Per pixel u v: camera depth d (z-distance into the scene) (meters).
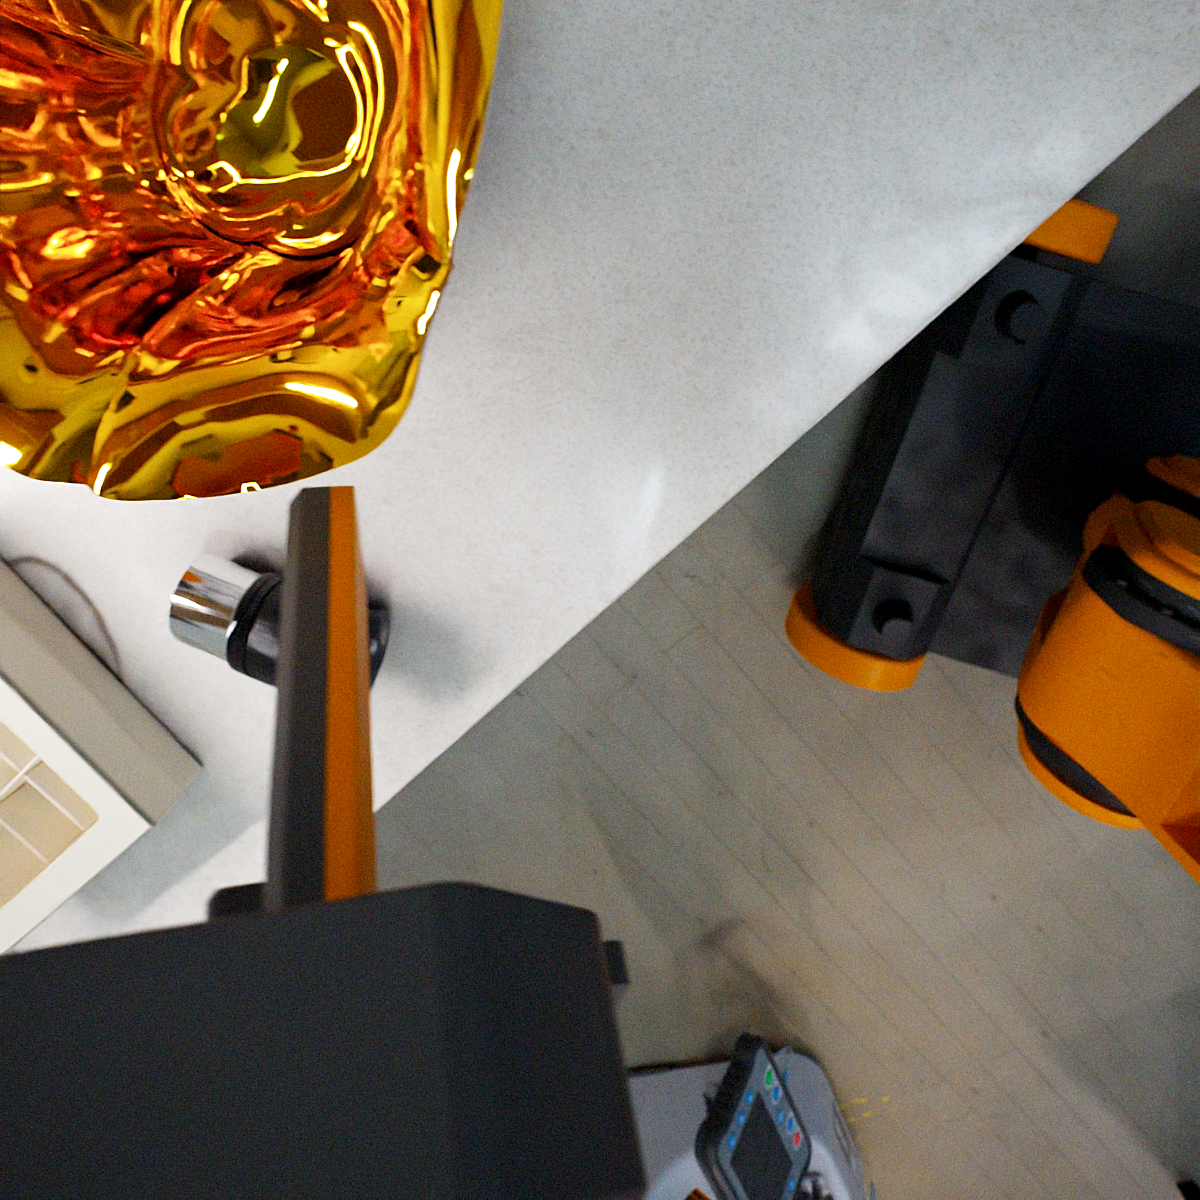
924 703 1.295
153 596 0.313
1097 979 1.469
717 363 0.242
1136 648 0.534
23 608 0.314
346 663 0.092
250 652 0.272
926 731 1.316
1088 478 0.949
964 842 1.392
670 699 1.372
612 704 1.395
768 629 1.287
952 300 0.225
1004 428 0.921
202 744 0.341
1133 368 0.893
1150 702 0.526
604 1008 0.074
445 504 0.277
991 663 1.065
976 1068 1.611
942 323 0.891
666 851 1.511
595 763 1.454
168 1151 0.052
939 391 0.916
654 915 1.582
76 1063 0.054
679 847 1.501
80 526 0.306
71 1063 0.054
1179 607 0.528
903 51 0.204
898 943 1.509
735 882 1.513
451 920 0.064
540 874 1.587
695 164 0.222
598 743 1.435
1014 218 0.215
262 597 0.274
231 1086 0.055
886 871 1.445
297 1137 0.054
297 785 0.081
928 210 0.217
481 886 0.068
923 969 1.525
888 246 0.222
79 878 0.333
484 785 1.518
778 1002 1.623
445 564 0.286
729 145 0.219
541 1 0.212
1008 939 1.464
